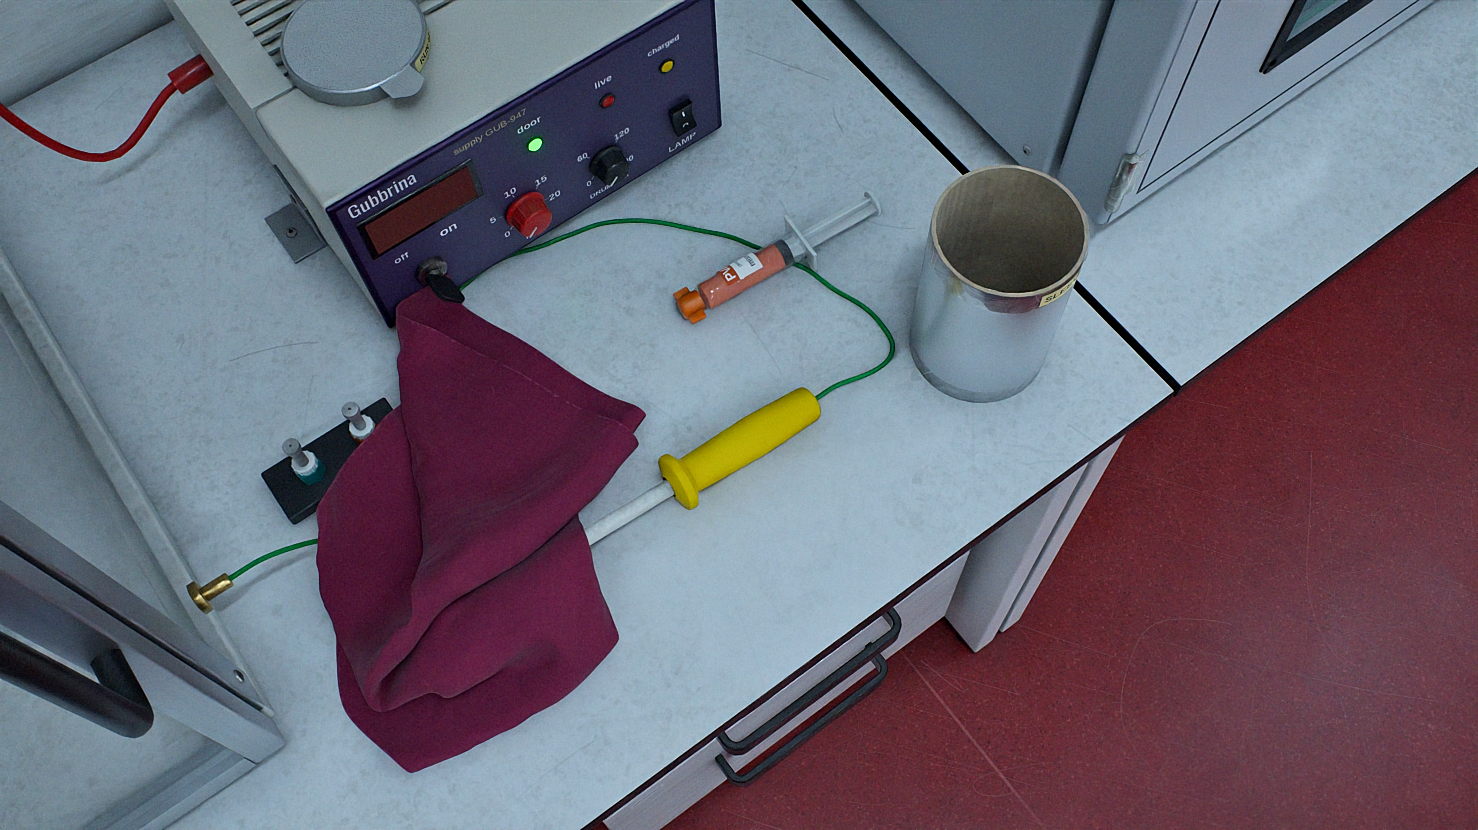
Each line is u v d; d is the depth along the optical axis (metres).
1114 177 0.929
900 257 1.012
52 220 1.040
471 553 0.860
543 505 0.896
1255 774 1.580
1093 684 1.628
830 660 1.336
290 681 0.885
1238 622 1.657
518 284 1.008
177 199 1.046
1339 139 1.049
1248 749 1.592
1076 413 0.955
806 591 0.904
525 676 0.873
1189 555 1.694
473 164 0.892
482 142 0.883
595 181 0.997
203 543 0.926
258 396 0.973
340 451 0.940
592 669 0.874
